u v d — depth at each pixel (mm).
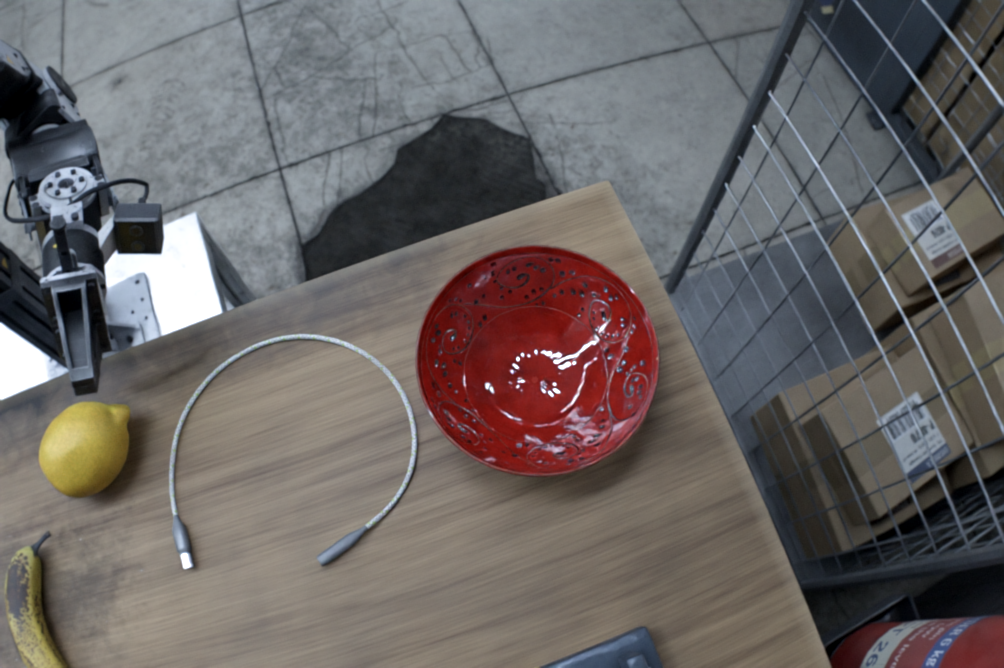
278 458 623
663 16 1980
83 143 622
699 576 583
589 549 594
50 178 569
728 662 554
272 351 659
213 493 610
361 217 1740
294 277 1679
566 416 625
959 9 1384
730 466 618
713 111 1851
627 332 615
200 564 587
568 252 617
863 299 1400
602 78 1888
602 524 601
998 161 1494
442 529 601
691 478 614
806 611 568
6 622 556
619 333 621
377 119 1841
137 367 653
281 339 659
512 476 617
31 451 620
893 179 1782
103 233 572
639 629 549
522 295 643
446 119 1843
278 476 617
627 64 1908
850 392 1099
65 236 477
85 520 598
